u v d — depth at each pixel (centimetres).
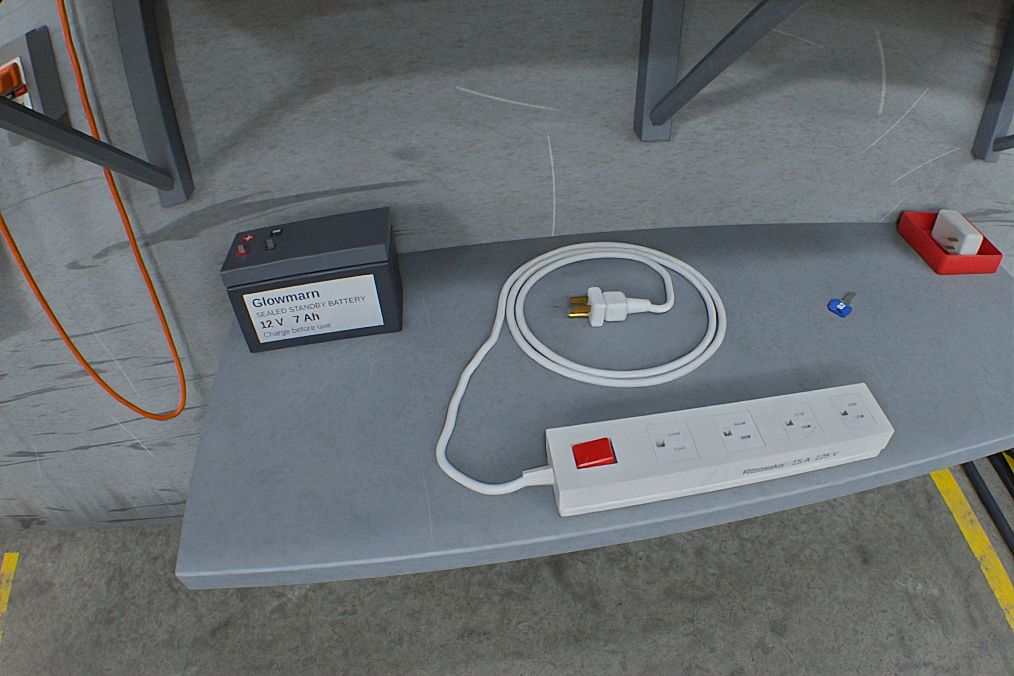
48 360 58.0
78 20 33.5
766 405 45.1
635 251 63.2
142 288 56.5
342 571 38.8
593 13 48.8
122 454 73.0
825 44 54.2
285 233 48.7
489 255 62.9
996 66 57.6
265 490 41.7
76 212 47.1
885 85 58.6
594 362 52.4
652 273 61.7
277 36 43.0
